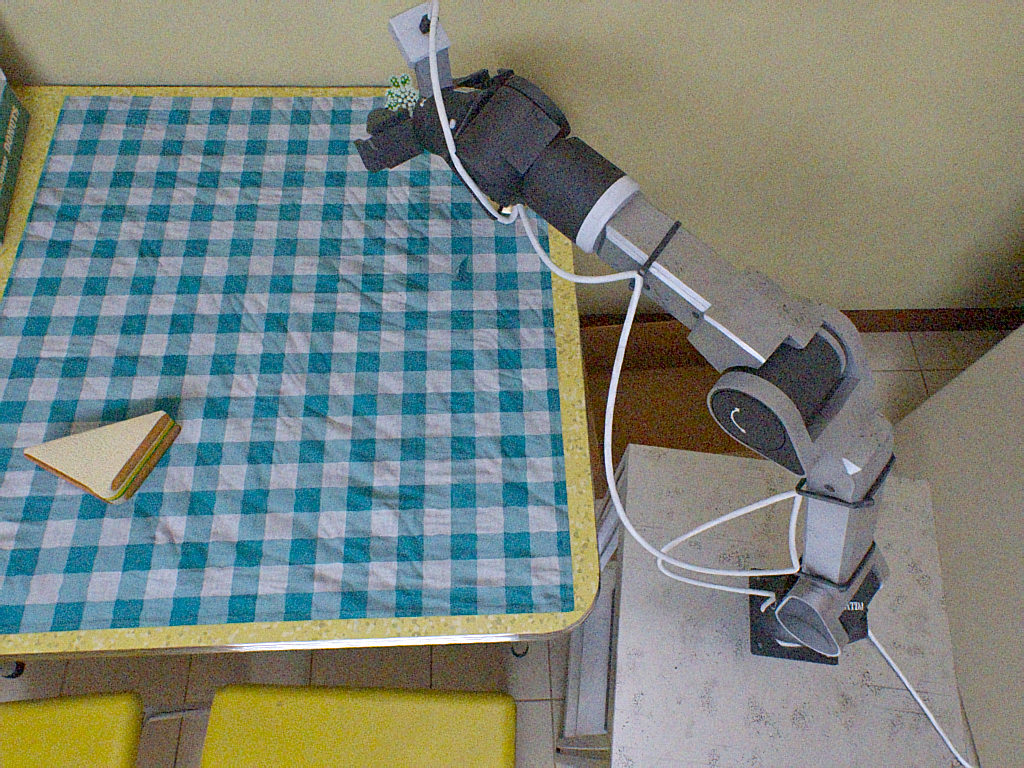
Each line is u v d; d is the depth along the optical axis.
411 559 0.755
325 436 0.811
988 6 0.996
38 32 0.976
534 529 0.773
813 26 1.011
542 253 0.530
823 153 1.233
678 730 0.730
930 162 1.264
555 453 0.811
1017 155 1.258
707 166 1.250
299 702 0.948
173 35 0.986
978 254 1.517
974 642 1.331
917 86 1.113
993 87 1.122
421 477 0.794
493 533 0.770
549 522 0.777
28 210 0.933
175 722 1.355
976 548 1.319
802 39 1.029
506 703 0.957
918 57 1.066
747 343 0.458
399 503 0.781
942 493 1.413
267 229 0.931
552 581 0.750
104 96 1.020
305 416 0.821
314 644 0.725
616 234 0.482
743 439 0.500
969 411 1.329
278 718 0.939
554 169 0.484
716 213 1.363
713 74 1.077
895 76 1.095
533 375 0.853
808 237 1.441
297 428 0.814
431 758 0.925
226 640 0.716
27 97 1.016
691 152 1.218
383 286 0.900
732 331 0.460
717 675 0.754
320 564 0.750
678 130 1.173
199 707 1.169
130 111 1.010
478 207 0.958
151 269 0.899
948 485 1.394
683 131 1.175
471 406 0.833
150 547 0.752
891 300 1.666
